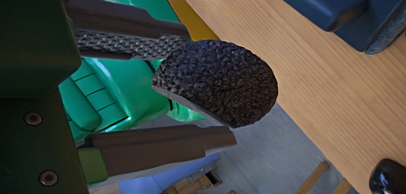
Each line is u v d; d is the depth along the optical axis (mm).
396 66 203
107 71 507
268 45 296
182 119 592
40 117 89
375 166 262
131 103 518
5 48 68
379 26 172
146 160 117
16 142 82
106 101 526
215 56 156
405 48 191
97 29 135
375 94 230
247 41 319
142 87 517
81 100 510
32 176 81
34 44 73
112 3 145
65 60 76
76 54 79
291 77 297
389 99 223
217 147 148
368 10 172
